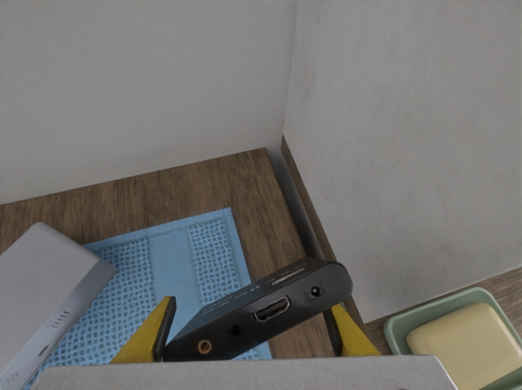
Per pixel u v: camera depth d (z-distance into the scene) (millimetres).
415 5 122
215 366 76
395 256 182
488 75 100
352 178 213
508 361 220
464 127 113
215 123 320
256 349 259
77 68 227
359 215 216
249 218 327
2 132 253
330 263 123
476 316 236
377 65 155
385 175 172
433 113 126
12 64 211
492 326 232
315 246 343
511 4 88
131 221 319
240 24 236
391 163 164
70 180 326
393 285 193
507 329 234
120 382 71
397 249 178
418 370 77
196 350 114
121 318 267
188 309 273
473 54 103
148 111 280
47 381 71
